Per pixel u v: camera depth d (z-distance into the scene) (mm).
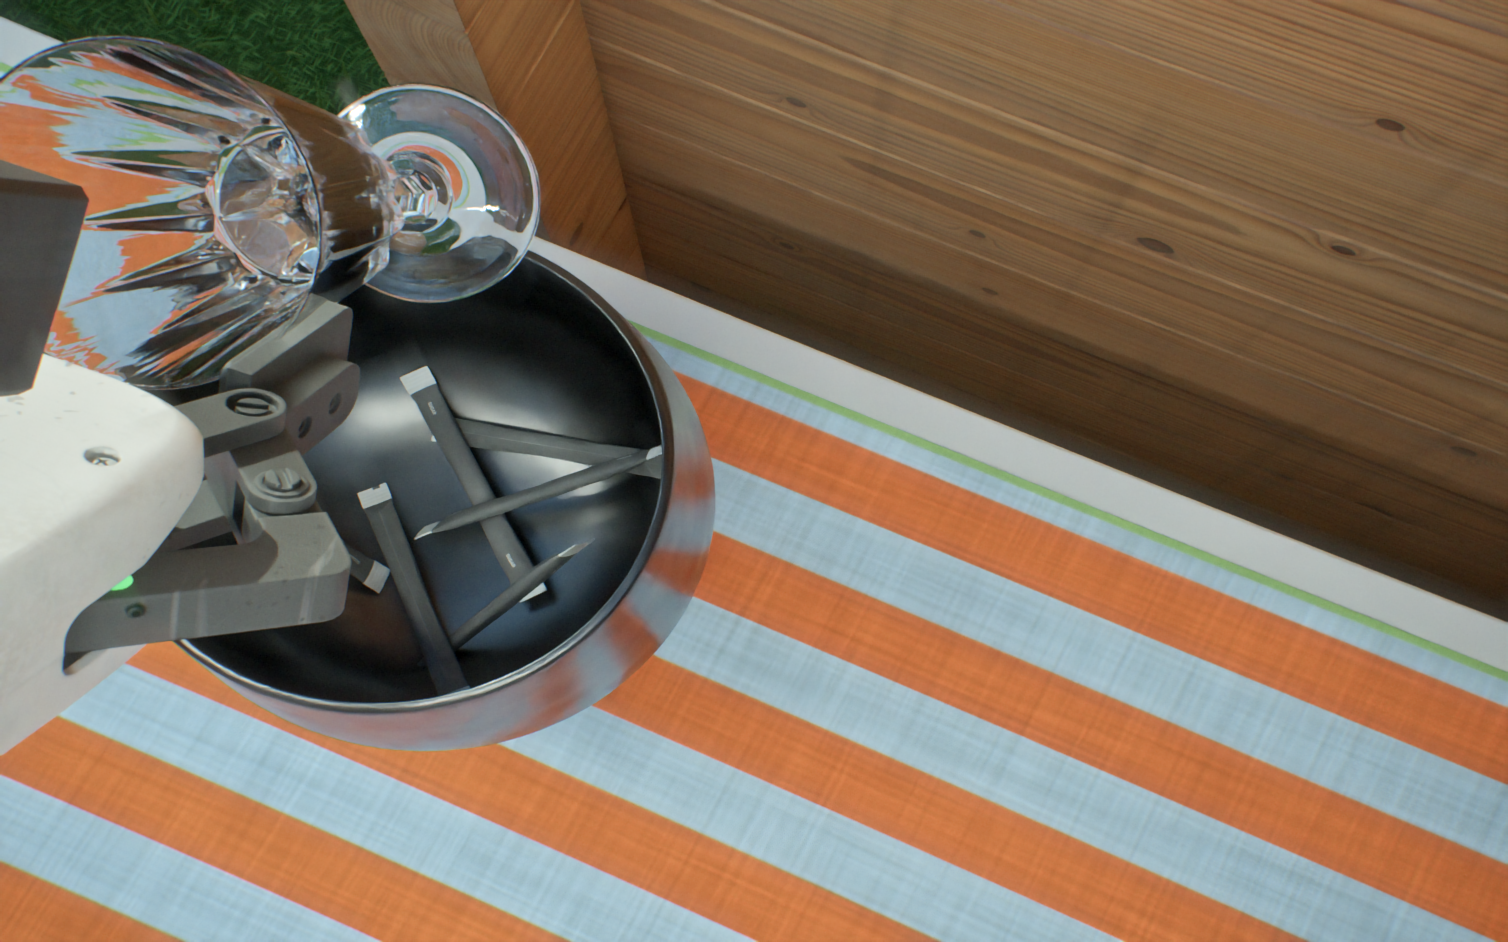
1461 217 811
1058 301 1133
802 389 786
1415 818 737
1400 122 752
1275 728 746
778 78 974
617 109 1132
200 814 751
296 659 676
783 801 745
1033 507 770
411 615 680
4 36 834
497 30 893
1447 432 1081
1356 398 1087
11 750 759
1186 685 751
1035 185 969
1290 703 748
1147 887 733
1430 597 758
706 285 1452
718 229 1288
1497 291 871
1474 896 730
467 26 854
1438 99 724
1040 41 810
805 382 787
